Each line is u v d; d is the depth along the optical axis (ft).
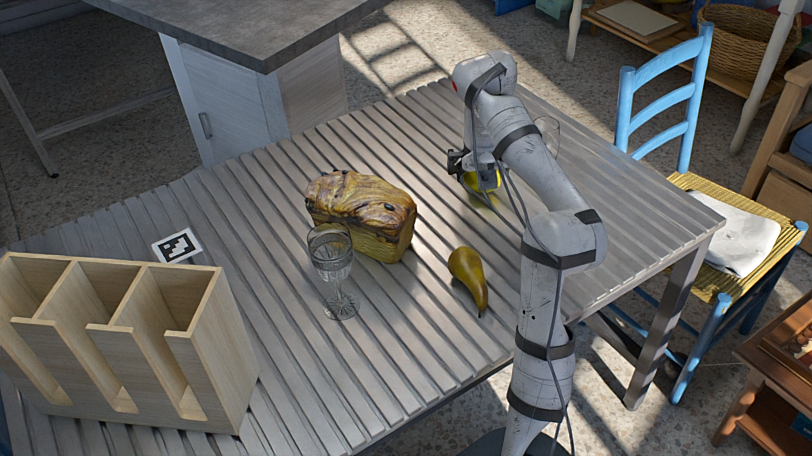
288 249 4.035
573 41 10.044
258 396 3.260
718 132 8.766
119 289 2.987
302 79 6.266
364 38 11.200
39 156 8.335
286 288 3.791
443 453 5.530
